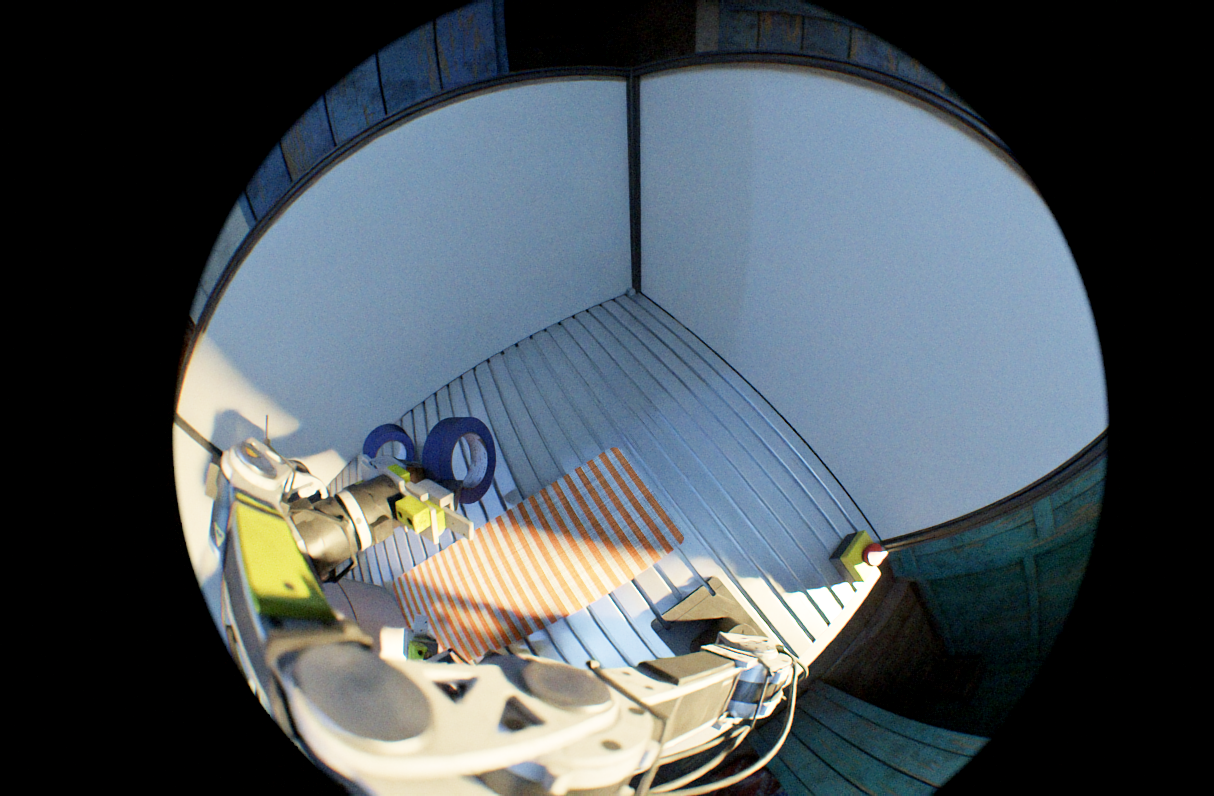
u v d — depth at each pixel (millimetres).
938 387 187
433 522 188
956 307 122
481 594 340
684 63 106
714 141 228
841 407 358
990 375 109
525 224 384
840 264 233
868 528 379
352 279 222
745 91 121
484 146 205
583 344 593
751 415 500
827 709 471
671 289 578
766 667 154
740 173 248
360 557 334
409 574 338
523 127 208
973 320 107
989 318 86
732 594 341
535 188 330
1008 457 99
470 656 281
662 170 345
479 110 136
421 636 196
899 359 228
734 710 141
